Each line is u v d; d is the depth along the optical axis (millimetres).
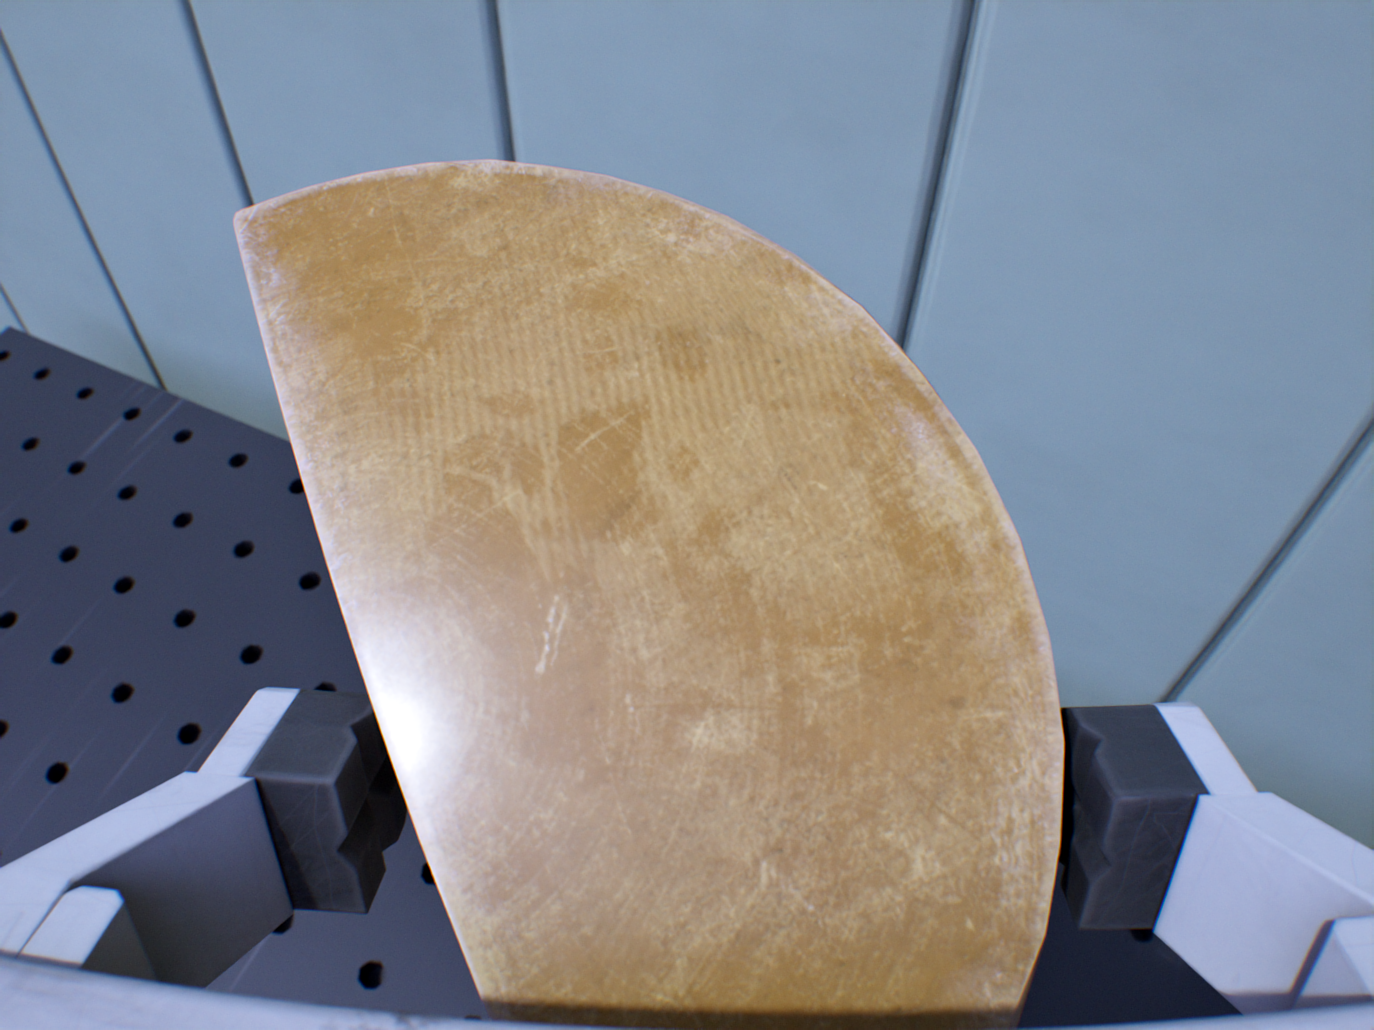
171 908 80
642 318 108
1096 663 495
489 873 87
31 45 500
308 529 544
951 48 305
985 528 97
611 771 90
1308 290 306
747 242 111
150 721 464
